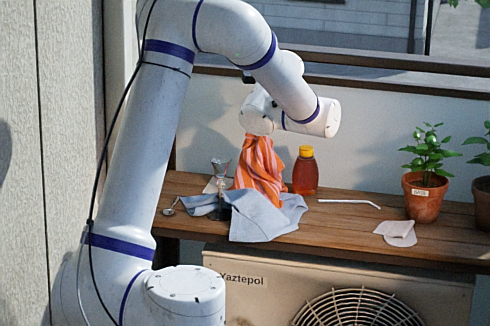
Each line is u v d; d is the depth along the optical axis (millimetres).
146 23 2395
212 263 3223
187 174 3454
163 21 2390
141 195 2345
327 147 3384
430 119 3279
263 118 2892
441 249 3018
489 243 3055
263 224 3094
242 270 3210
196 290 2231
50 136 2595
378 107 3301
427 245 3038
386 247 3024
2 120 2325
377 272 3116
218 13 2348
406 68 3207
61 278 2324
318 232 3101
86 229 2325
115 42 2862
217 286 2248
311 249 3079
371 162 3369
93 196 2332
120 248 2305
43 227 2610
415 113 3282
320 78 3299
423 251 3005
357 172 3391
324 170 3413
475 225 3158
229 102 3402
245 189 3167
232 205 3195
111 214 2336
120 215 2332
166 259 3632
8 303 2452
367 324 3290
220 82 3385
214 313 2231
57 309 2327
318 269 3152
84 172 2844
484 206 3079
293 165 3430
